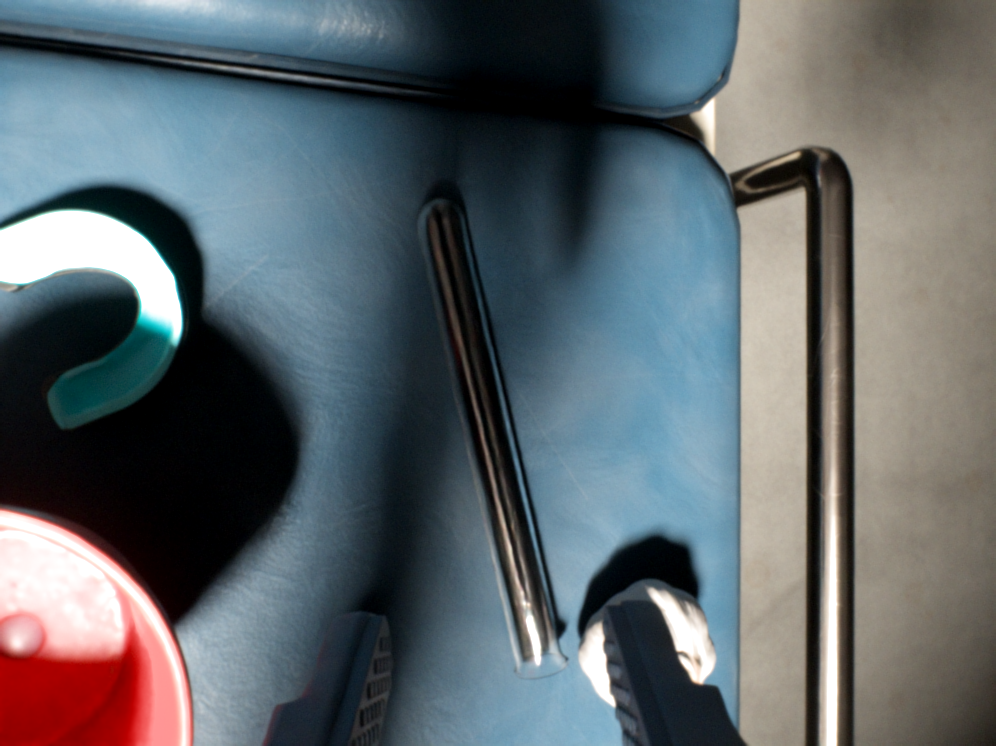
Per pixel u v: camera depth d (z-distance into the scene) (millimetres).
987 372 1487
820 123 1367
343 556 303
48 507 270
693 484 355
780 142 1338
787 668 1322
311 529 299
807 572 399
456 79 343
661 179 353
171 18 294
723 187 368
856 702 1369
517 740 325
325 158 307
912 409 1424
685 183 358
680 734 123
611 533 341
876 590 1388
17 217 269
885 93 1418
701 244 360
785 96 1344
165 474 283
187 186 289
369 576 306
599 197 343
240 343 293
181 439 285
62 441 272
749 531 1302
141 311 265
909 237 1429
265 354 295
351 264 307
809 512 398
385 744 307
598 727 337
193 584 285
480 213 324
